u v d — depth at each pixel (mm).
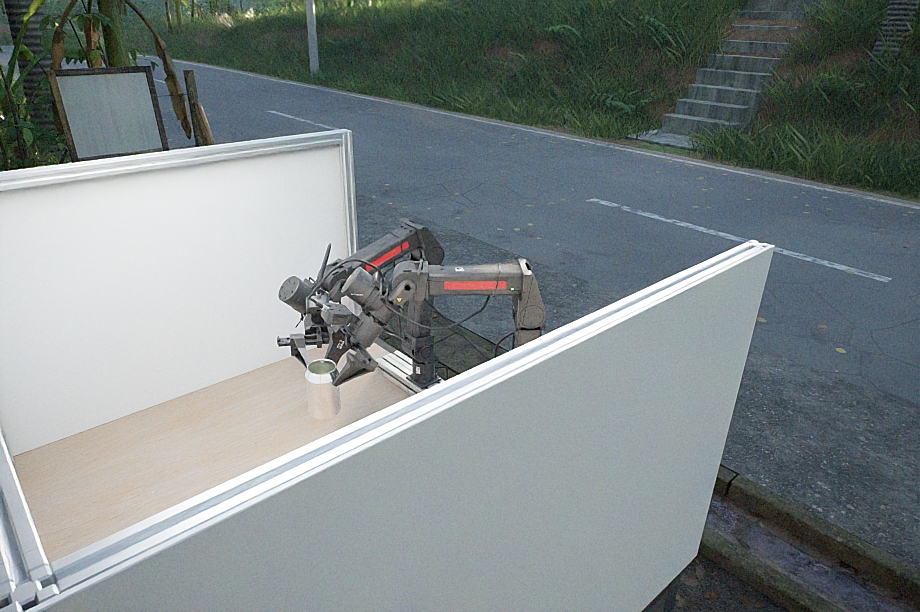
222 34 23109
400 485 541
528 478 685
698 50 10332
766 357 3527
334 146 1738
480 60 13078
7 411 1411
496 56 13332
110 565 391
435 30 15414
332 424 1582
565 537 798
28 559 394
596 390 721
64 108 3857
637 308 737
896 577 2185
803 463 2707
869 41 8628
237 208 1611
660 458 924
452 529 619
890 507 2476
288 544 476
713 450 1074
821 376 3354
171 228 1517
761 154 7841
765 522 2485
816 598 2101
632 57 11046
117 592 391
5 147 4732
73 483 1375
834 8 9052
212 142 3876
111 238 1434
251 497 446
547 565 790
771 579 2171
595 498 819
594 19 11774
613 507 868
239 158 1570
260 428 1562
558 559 806
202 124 3853
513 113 10898
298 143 1638
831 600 2161
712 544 2307
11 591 372
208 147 1500
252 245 1674
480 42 13791
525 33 13358
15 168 4742
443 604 655
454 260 4782
